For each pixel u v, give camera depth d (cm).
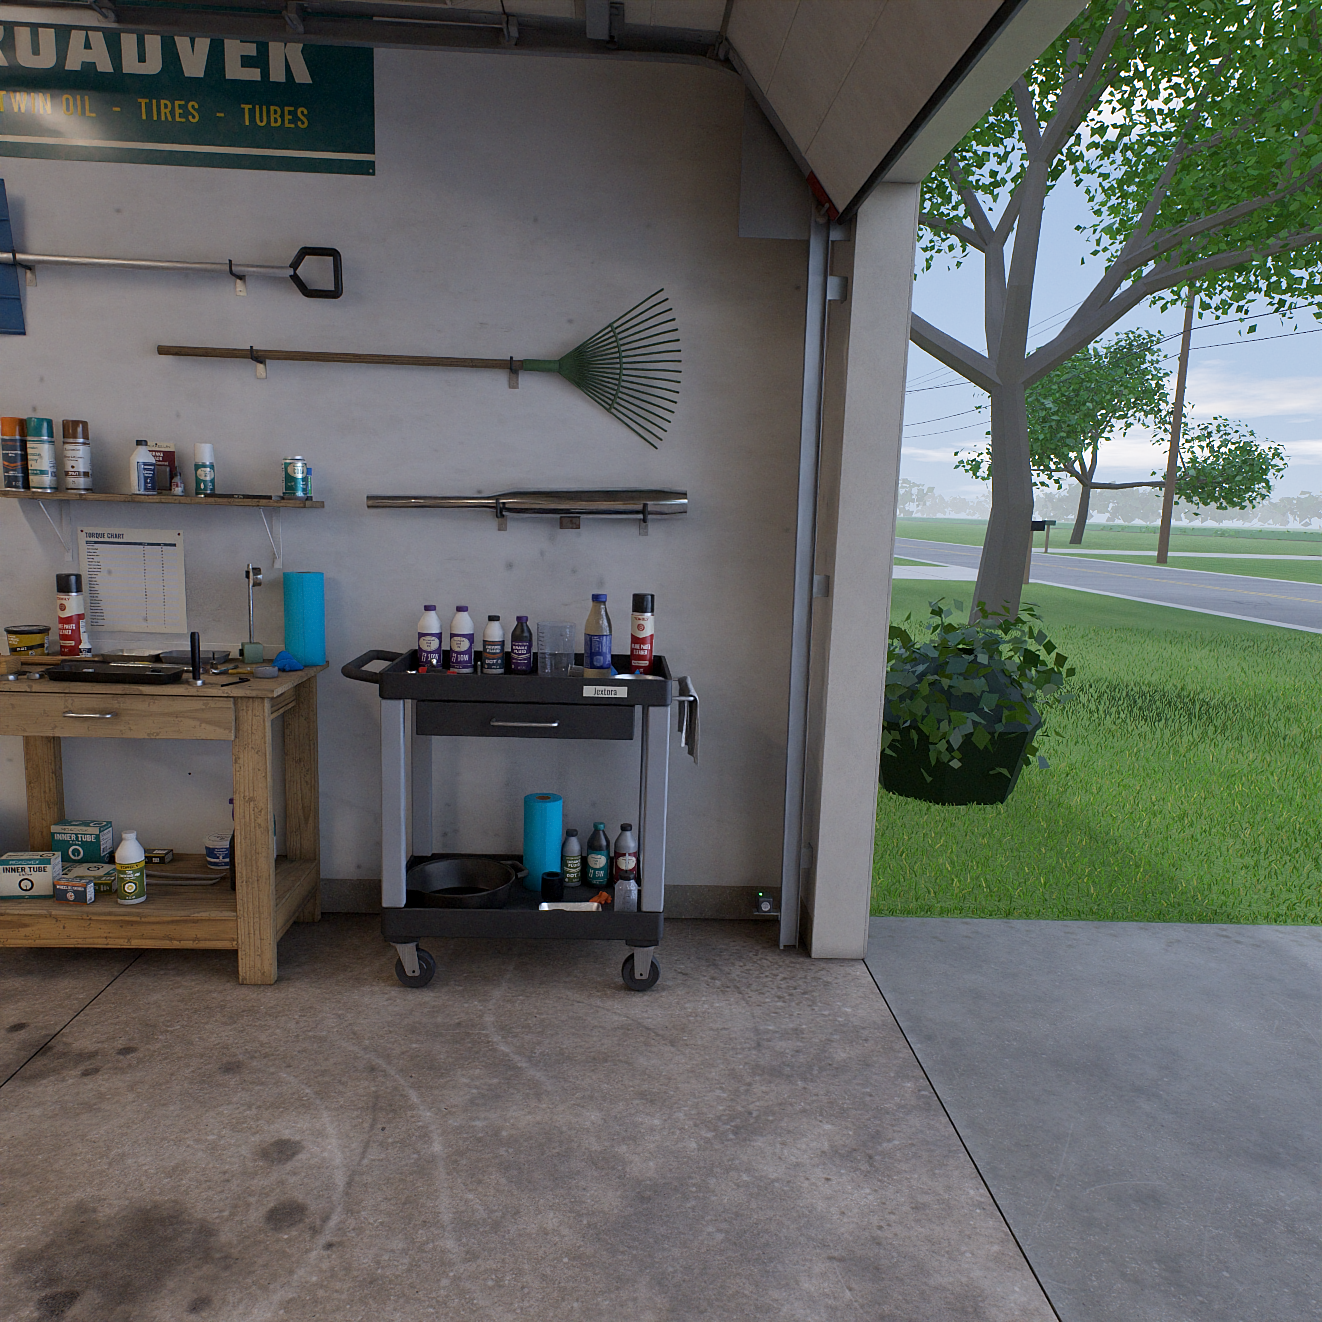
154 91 282.5
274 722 310.3
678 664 312.7
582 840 320.7
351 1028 251.9
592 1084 230.8
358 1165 200.6
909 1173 203.6
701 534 306.7
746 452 303.2
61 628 294.6
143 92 282.4
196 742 310.6
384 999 266.8
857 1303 170.0
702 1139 212.1
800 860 299.5
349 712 311.8
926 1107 226.3
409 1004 264.6
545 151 288.2
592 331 296.3
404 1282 171.3
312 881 306.6
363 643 308.6
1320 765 550.1
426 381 297.1
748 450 303.2
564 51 261.7
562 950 299.2
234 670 274.6
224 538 302.3
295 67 282.6
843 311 279.9
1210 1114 227.9
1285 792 506.2
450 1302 167.4
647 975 273.9
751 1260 178.7
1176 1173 206.9
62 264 284.6
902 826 425.1
